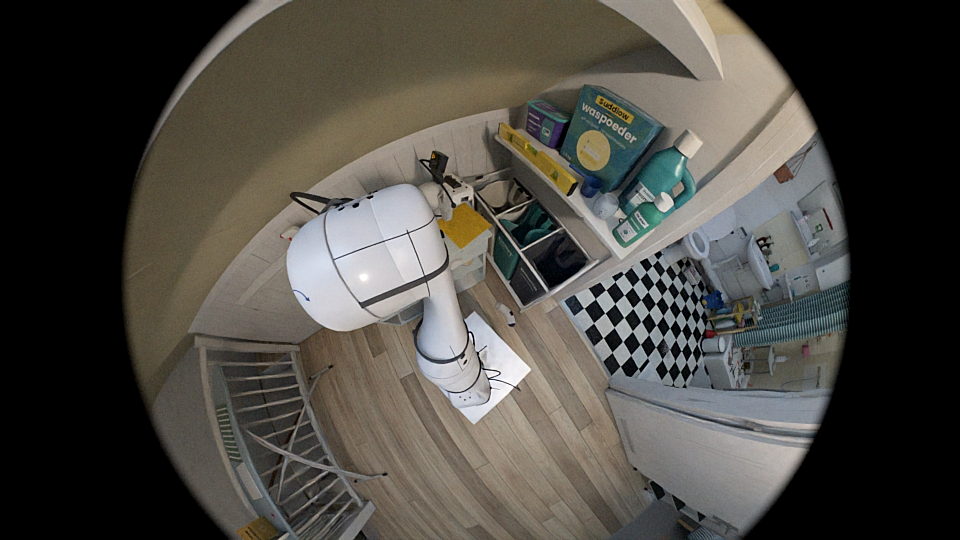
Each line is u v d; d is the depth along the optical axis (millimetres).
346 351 1213
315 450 1138
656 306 1331
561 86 412
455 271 1053
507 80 344
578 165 486
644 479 771
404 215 90
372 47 106
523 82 375
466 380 238
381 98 239
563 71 320
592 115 339
